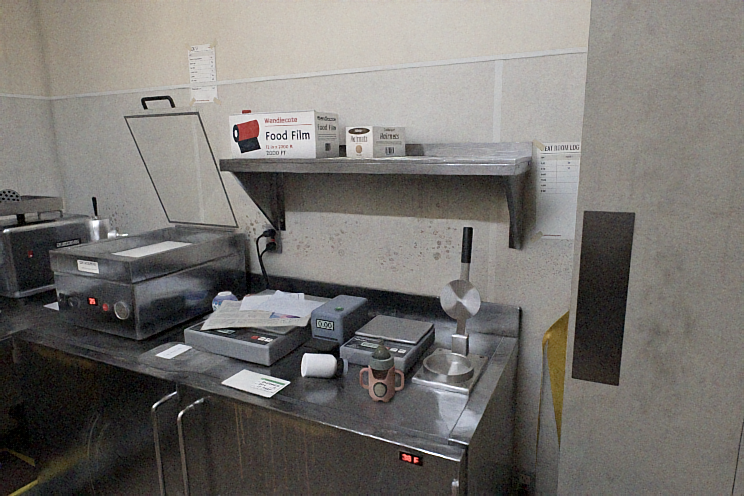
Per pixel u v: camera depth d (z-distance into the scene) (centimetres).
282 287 185.1
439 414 106.9
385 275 167.2
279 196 180.4
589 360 109.9
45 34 222.2
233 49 177.5
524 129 138.1
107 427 142.5
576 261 107.1
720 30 89.1
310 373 120.1
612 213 102.1
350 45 156.8
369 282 170.6
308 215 176.7
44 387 154.0
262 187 173.2
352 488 105.1
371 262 168.7
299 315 149.2
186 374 130.2
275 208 181.0
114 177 219.8
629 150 98.8
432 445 96.7
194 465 127.8
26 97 220.1
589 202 103.7
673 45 92.4
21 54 217.3
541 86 134.0
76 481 156.3
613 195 101.5
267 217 176.4
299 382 122.3
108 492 149.1
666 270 100.2
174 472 132.3
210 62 183.1
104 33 205.3
